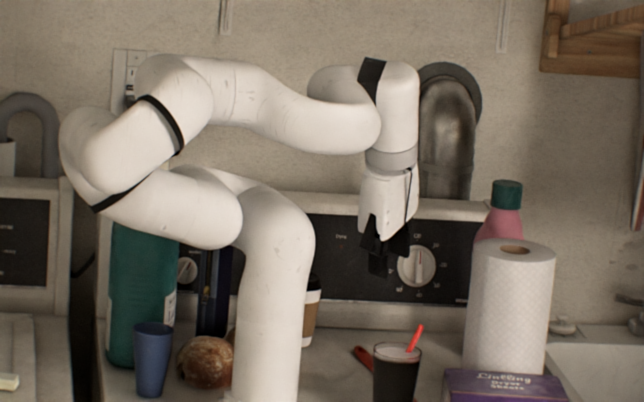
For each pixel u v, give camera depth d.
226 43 3.345
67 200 3.148
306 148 2.613
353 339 3.179
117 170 2.479
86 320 3.425
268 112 2.594
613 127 3.488
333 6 3.358
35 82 3.311
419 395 2.953
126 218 2.590
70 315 3.419
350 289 3.231
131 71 3.325
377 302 3.239
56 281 3.148
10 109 3.253
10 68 3.299
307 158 3.416
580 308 3.562
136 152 2.482
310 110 2.586
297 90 3.384
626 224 3.536
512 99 3.447
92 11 3.297
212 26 3.334
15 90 3.309
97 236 3.218
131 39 3.319
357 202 3.257
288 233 2.652
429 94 3.371
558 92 3.456
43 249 3.146
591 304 3.563
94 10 3.297
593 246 3.536
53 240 3.150
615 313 3.574
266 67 3.366
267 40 3.355
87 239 3.391
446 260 3.258
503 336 2.862
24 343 2.948
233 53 3.351
